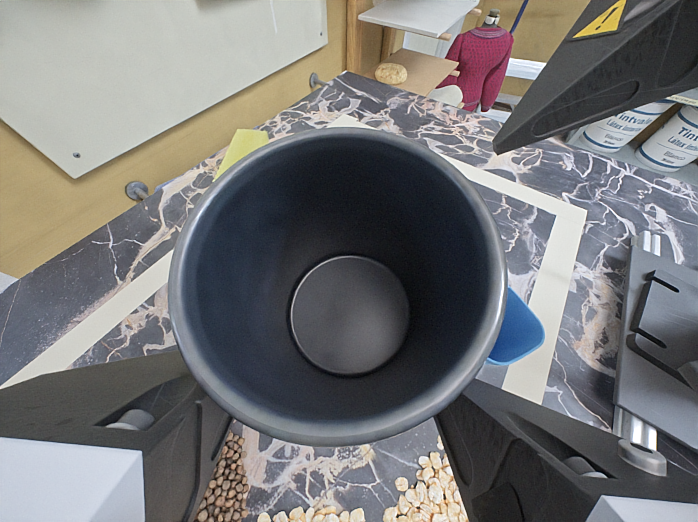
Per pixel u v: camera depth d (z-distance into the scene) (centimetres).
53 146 36.8
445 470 22.1
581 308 30.9
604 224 38.1
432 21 68.2
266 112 68.0
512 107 195.1
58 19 31.7
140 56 39.8
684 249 35.7
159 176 53.2
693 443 21.6
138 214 38.4
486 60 111.1
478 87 122.2
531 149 47.9
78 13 32.8
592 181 43.2
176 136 52.1
